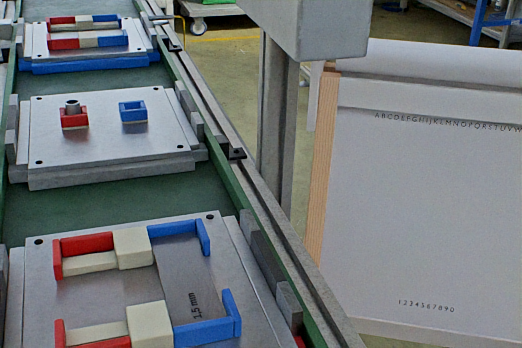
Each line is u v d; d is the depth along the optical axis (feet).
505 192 3.642
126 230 2.200
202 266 2.088
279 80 2.668
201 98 3.833
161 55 4.208
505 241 3.729
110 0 5.624
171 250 2.161
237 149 3.101
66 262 2.095
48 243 2.239
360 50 2.312
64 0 5.575
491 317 3.890
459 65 3.414
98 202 2.666
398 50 3.464
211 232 2.327
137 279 2.078
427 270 3.876
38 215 2.567
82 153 2.845
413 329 3.921
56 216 2.564
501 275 3.796
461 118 3.496
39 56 3.969
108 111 3.260
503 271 3.787
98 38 4.134
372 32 15.779
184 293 1.967
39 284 2.042
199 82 3.961
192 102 3.217
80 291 2.017
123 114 3.098
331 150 3.689
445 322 3.957
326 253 3.968
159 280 2.076
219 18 16.488
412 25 16.447
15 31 4.415
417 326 3.908
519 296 3.815
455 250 3.803
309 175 9.243
